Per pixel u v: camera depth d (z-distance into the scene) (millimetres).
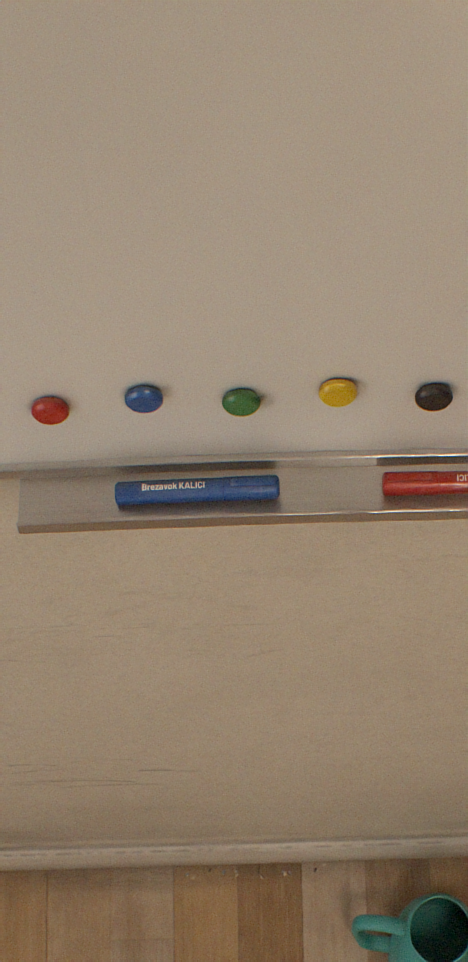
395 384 1269
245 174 1029
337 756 2089
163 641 1744
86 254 1100
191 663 1801
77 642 1738
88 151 1001
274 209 1064
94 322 1176
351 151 1012
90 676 1824
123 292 1143
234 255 1109
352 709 1942
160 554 1558
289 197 1053
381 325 1194
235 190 1044
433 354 1231
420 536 1541
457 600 1674
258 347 1216
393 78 950
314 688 1879
